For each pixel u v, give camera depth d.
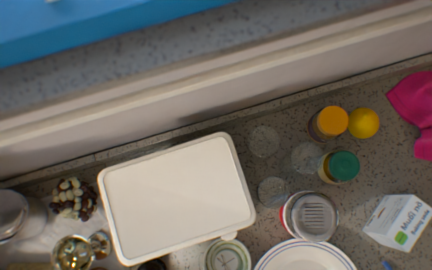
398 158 0.820
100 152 0.762
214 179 0.634
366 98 0.842
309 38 0.497
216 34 0.378
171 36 0.377
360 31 0.504
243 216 0.624
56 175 0.782
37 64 0.372
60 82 0.369
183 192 0.631
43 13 0.335
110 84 0.375
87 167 0.799
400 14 0.509
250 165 0.817
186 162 0.639
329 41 0.502
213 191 0.631
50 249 0.788
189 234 0.619
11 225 0.680
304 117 0.835
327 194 0.807
